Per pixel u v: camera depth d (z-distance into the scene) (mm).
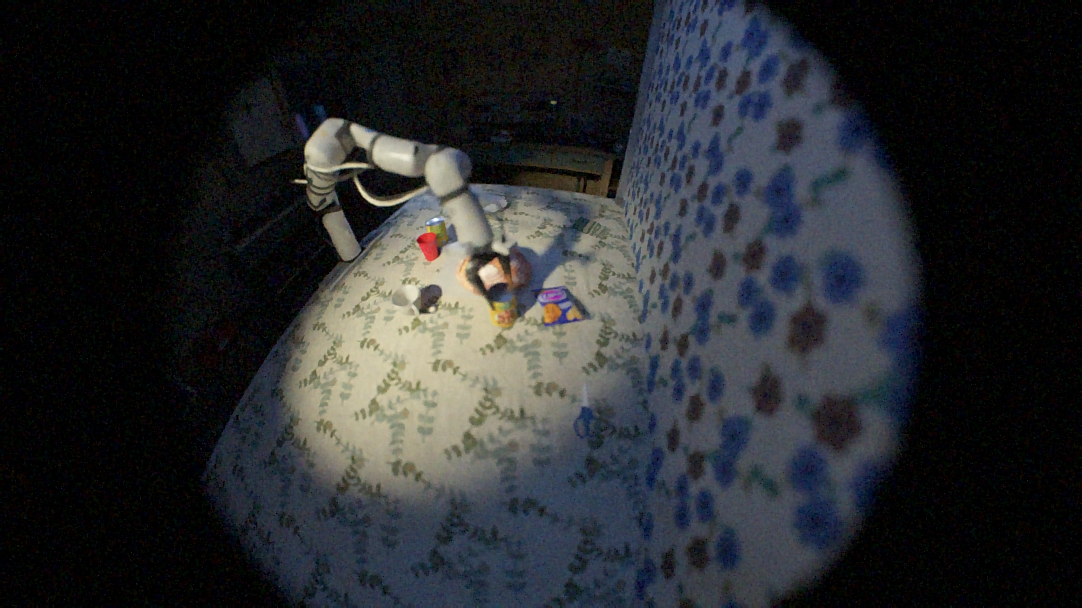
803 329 151
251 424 362
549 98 1652
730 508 176
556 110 1694
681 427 348
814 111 104
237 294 1054
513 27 1170
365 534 292
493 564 298
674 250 506
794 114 130
